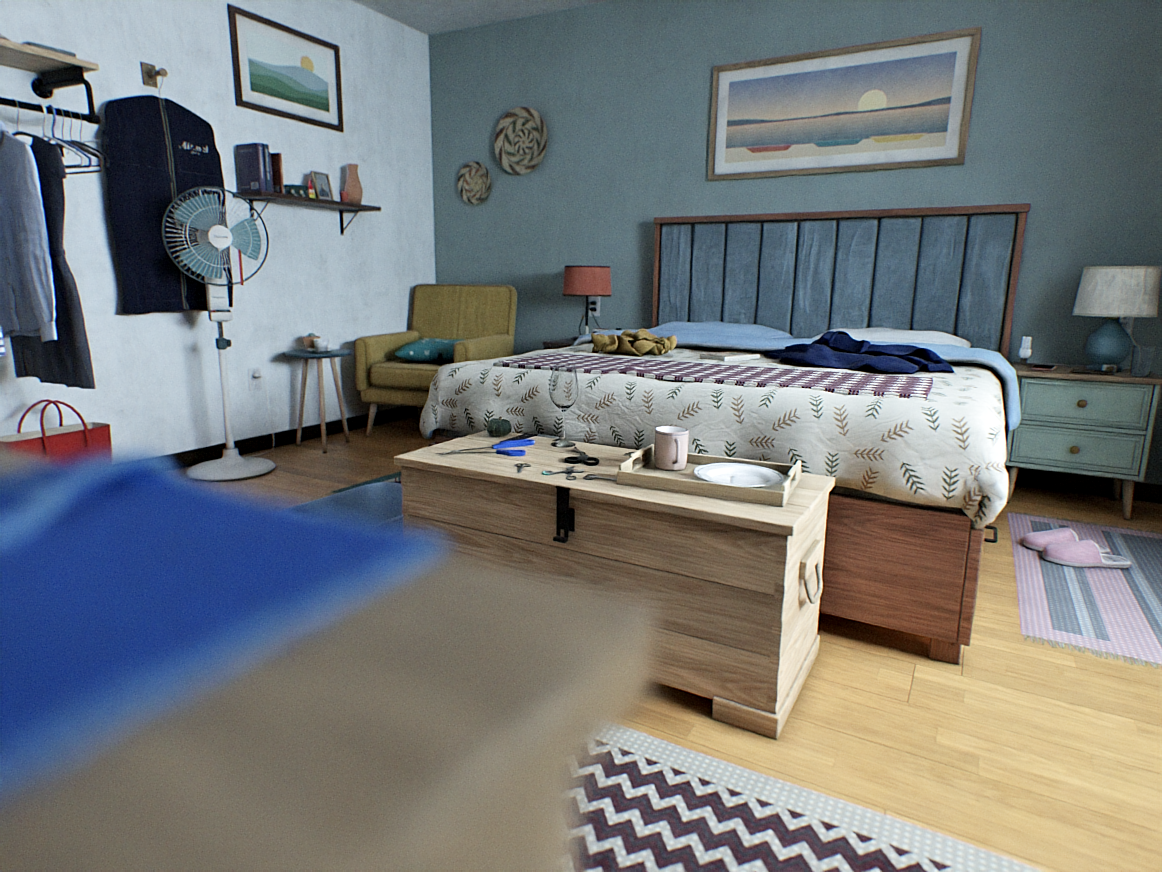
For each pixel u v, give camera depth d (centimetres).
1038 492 329.7
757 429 189.5
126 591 19.7
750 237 374.3
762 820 126.6
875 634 194.1
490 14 422.9
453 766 13.3
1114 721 158.5
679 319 400.5
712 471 170.1
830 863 117.8
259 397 381.8
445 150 469.2
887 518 178.2
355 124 417.8
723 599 150.3
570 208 432.0
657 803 130.1
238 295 365.0
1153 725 157.5
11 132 277.8
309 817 12.0
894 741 149.4
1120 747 149.8
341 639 17.8
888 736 151.0
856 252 350.9
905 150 341.1
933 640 181.2
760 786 134.9
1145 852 122.8
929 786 136.5
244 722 14.5
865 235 347.8
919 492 170.8
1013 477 310.3
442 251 483.9
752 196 379.1
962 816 129.2
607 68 406.5
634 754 143.1
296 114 381.1
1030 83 315.3
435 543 23.4
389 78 436.5
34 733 13.7
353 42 410.7
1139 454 285.6
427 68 463.4
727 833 123.5
